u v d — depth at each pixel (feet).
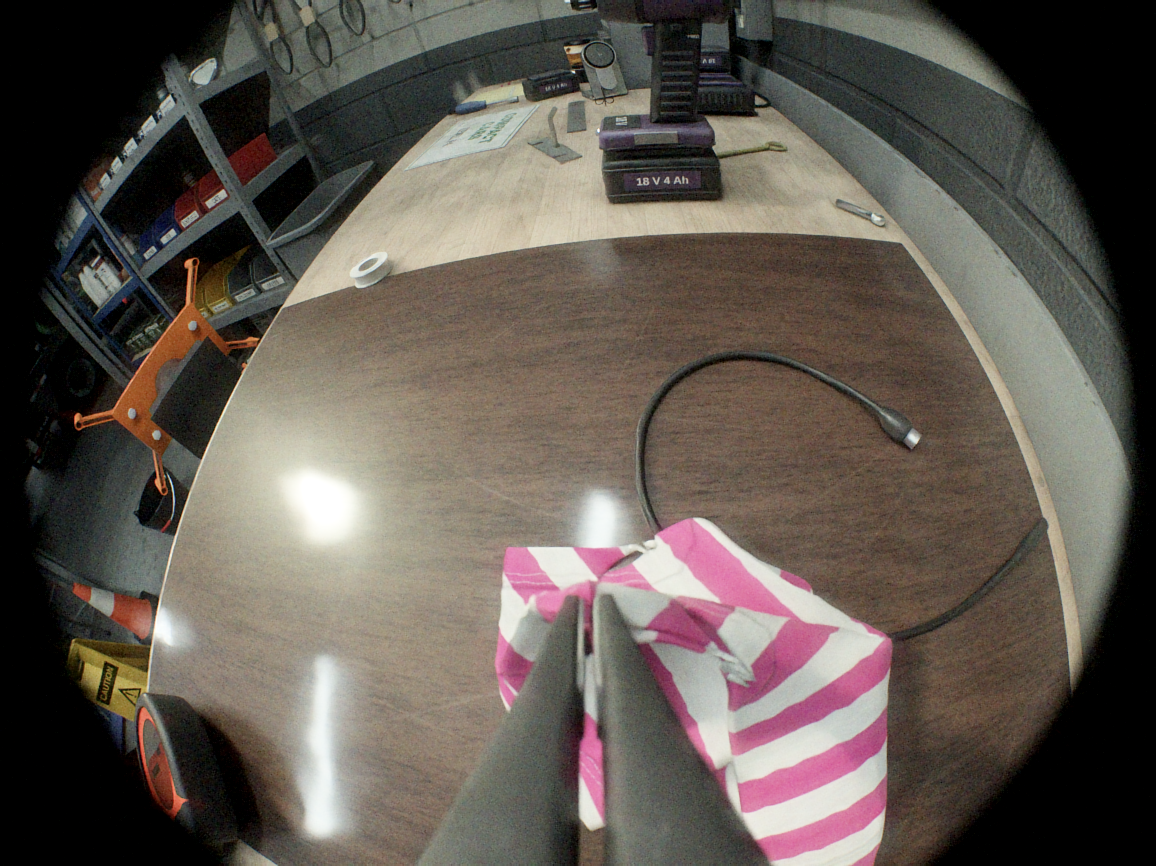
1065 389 0.472
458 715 0.579
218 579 0.782
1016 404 0.660
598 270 1.114
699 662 0.487
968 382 0.728
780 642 0.412
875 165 1.115
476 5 2.626
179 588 0.781
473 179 1.701
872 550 0.604
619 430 0.827
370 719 0.582
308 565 0.772
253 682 0.628
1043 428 0.558
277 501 0.880
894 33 0.667
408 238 1.473
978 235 0.692
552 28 2.917
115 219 3.665
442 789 0.505
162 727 0.389
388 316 1.183
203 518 0.899
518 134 2.022
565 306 1.051
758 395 0.816
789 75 1.619
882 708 0.405
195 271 1.982
